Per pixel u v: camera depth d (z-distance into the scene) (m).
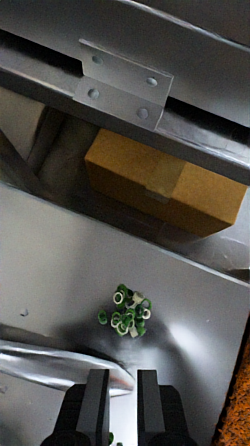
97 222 0.235
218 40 0.185
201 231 0.862
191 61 0.209
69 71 0.269
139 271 0.231
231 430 0.215
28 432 0.217
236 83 0.212
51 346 0.224
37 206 0.235
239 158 0.264
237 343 0.227
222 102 0.235
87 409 0.107
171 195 0.704
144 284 0.230
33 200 0.235
